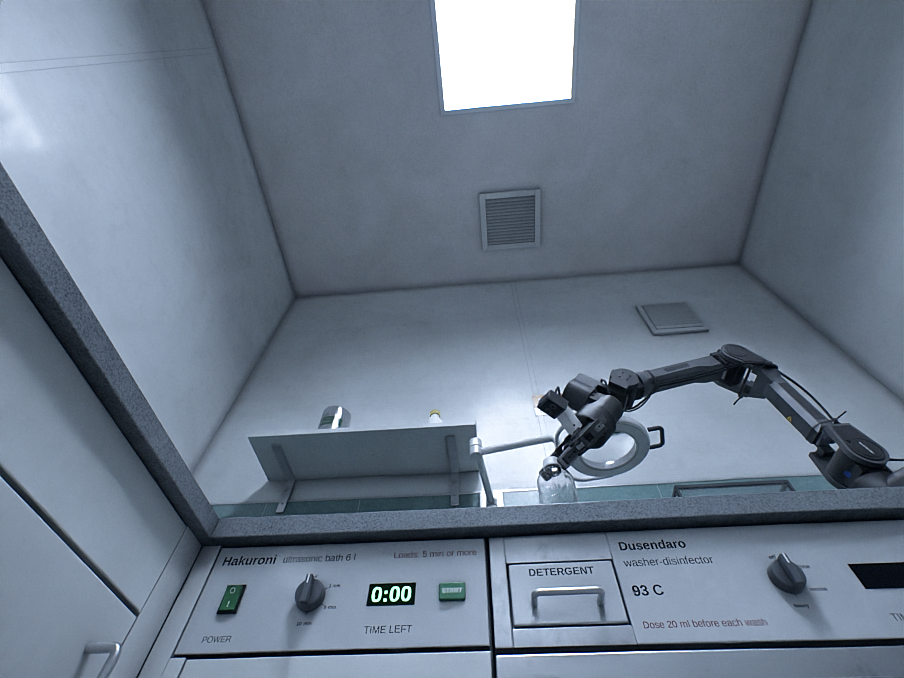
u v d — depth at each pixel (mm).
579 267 2484
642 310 2134
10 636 402
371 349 2105
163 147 1549
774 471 1372
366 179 2238
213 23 1894
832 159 1783
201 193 1752
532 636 534
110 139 1321
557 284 2452
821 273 1878
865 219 1653
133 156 1407
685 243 2401
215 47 1925
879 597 537
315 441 1400
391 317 2325
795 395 903
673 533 623
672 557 596
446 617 560
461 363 1957
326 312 2429
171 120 1602
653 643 518
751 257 2345
